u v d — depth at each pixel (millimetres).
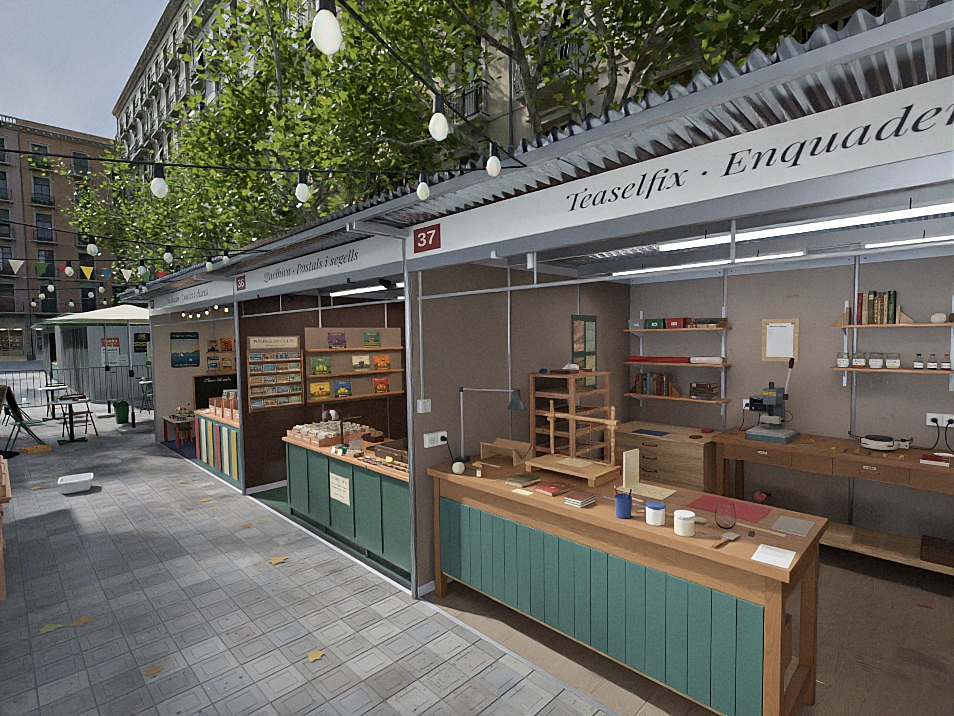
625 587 2330
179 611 3221
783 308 4319
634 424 5113
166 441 8586
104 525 4744
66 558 4033
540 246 2423
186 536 4456
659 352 5142
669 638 2186
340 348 6348
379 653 2765
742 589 1966
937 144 1403
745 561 1916
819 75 1401
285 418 5919
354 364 6540
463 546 3139
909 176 1448
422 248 3077
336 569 3775
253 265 4857
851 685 2463
